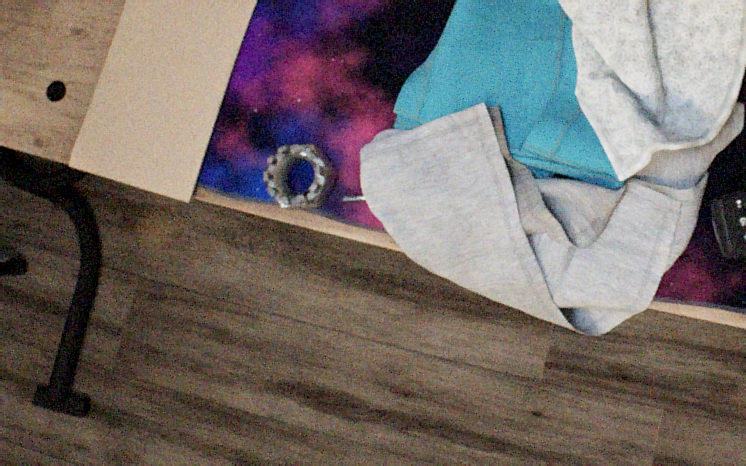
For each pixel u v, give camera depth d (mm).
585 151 647
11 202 1487
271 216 666
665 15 682
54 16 702
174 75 684
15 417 1396
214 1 699
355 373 1430
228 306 1452
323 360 1434
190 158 668
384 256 1478
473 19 675
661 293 655
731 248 639
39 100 684
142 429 1398
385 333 1447
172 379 1420
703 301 653
